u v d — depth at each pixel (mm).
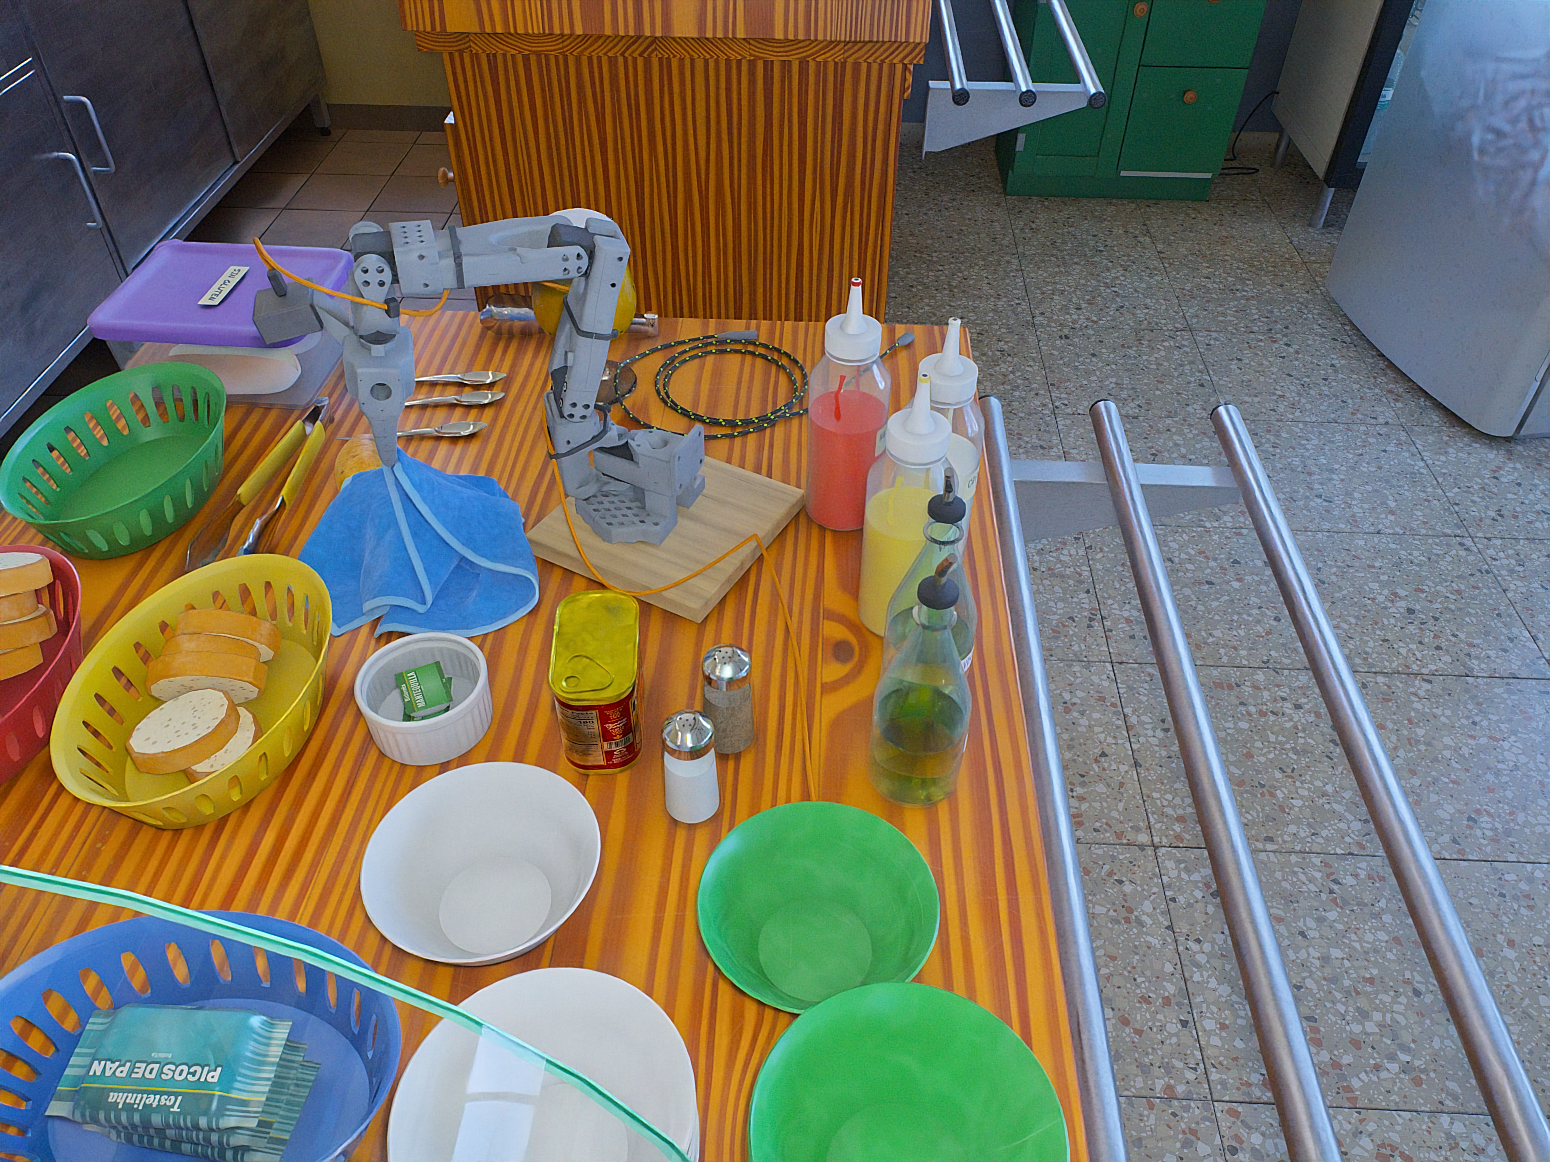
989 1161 540
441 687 817
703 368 1191
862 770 810
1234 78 3272
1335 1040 1604
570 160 2120
